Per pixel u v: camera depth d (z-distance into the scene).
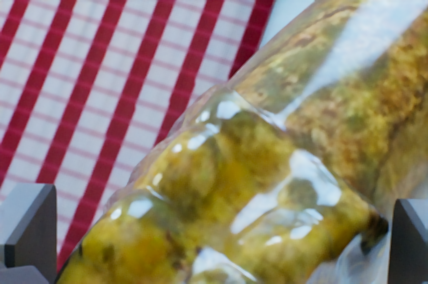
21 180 0.290
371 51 0.187
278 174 0.173
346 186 0.172
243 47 0.299
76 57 0.300
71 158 0.291
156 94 0.296
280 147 0.175
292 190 0.171
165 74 0.298
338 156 0.178
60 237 0.284
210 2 0.304
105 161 0.291
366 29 0.190
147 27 0.302
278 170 0.174
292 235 0.160
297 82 0.184
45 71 0.300
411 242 0.163
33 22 0.305
